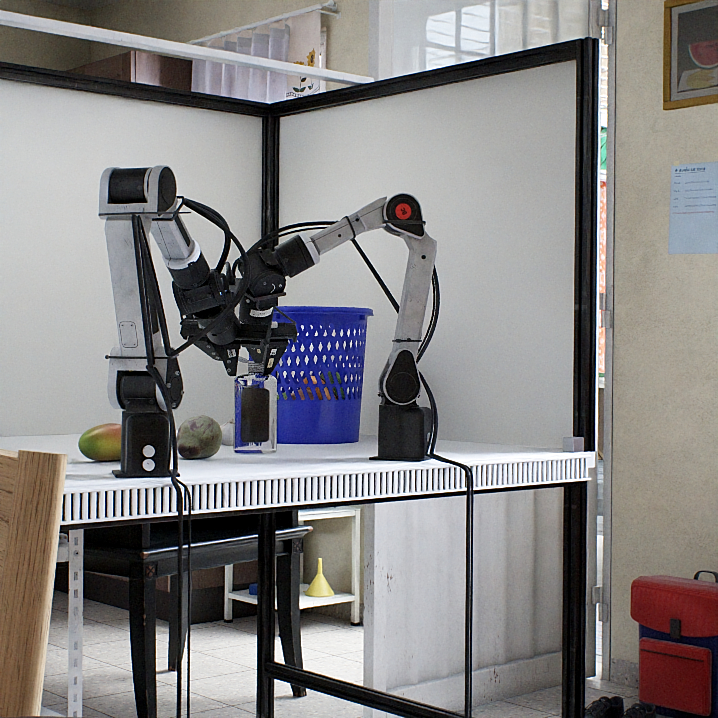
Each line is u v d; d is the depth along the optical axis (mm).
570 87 2586
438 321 2848
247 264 1968
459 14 3584
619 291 3953
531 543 3814
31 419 2865
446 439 2829
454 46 3572
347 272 3063
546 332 2629
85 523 1857
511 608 3774
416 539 3502
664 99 3814
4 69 2793
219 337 2246
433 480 2230
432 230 2862
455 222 2812
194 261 2090
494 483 2320
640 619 3635
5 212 2823
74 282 2928
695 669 3498
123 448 1977
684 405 3783
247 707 3654
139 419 1946
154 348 1965
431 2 3512
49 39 6090
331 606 4915
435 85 2841
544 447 2632
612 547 3970
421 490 2215
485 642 3702
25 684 776
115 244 1927
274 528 3232
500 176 2719
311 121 3158
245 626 4725
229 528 3726
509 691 3732
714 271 3711
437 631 3572
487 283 2744
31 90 2858
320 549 4973
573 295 2580
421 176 2887
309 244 2278
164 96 3035
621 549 3945
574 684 2523
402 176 2930
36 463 783
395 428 2290
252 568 4912
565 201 2595
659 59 3850
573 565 2525
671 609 3569
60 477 791
